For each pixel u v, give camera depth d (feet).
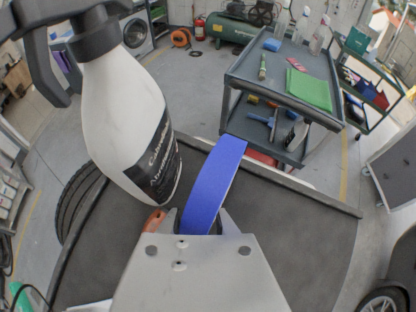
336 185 4.110
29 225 3.045
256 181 0.841
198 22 6.760
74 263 0.574
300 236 0.700
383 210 3.583
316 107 1.709
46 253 2.772
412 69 8.436
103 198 0.769
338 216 0.736
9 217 2.609
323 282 0.565
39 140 4.666
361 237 3.271
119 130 0.332
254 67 2.027
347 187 4.068
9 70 5.046
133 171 0.409
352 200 3.859
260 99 3.197
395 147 2.632
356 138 4.845
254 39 2.289
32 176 3.901
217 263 0.202
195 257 0.213
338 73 4.016
